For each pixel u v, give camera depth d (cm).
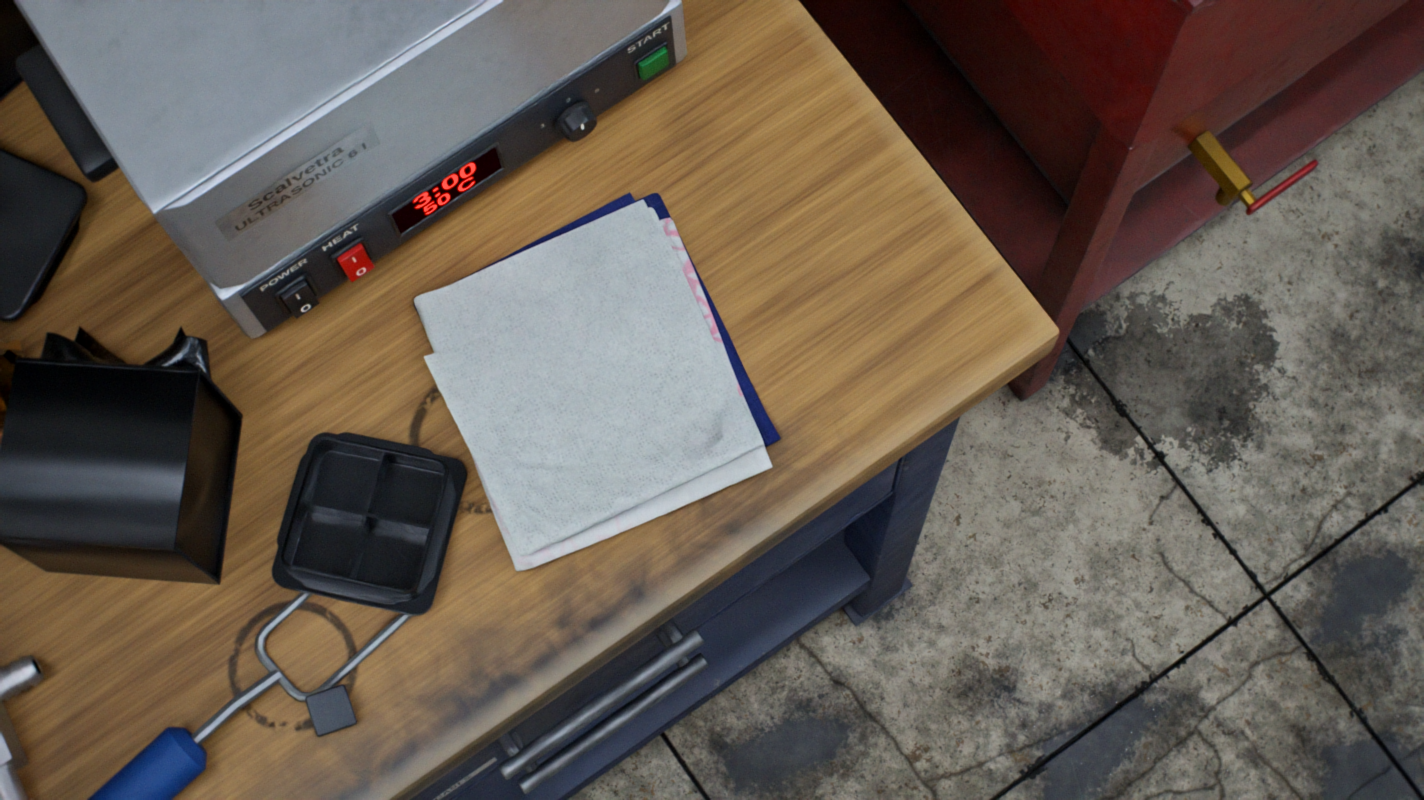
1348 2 151.6
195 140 103.9
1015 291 124.8
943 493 213.5
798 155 127.6
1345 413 215.1
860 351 123.9
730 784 205.2
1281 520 211.9
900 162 127.4
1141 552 211.3
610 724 141.2
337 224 117.3
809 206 126.6
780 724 206.9
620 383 122.2
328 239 117.3
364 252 120.3
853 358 123.8
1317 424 214.8
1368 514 211.9
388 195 118.0
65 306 125.7
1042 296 188.5
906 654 208.7
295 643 119.3
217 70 105.1
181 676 118.9
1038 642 208.8
